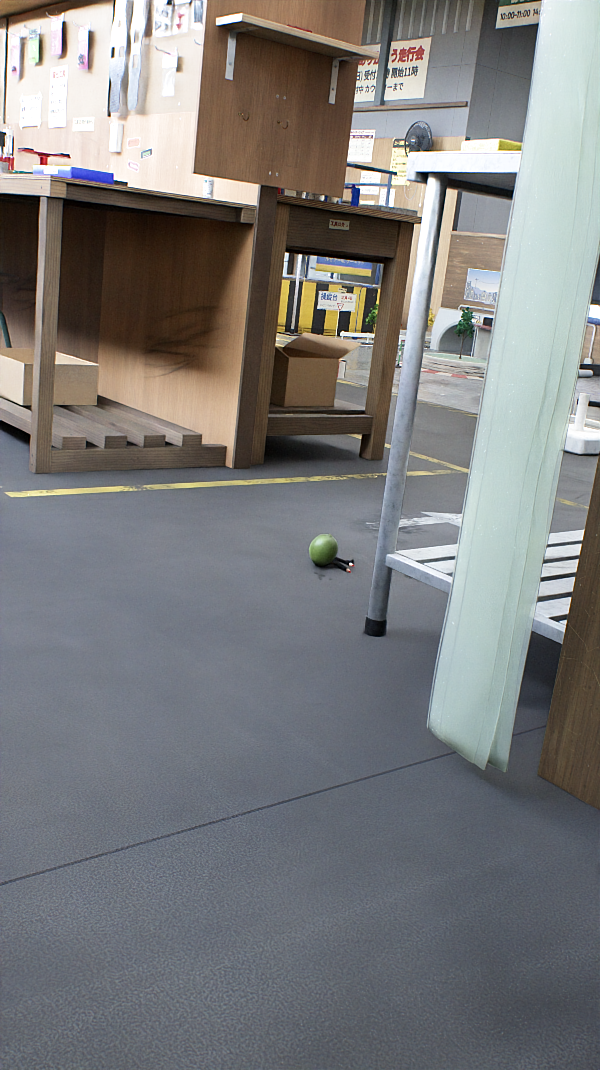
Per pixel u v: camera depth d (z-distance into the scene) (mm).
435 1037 899
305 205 3004
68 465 2810
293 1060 855
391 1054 874
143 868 1090
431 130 9524
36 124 3975
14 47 4029
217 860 1120
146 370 3464
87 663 1589
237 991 926
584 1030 928
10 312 4325
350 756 1390
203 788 1264
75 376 3259
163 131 3261
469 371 6744
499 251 9000
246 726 1441
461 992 959
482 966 998
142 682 1544
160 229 3322
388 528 1794
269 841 1167
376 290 9086
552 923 1078
